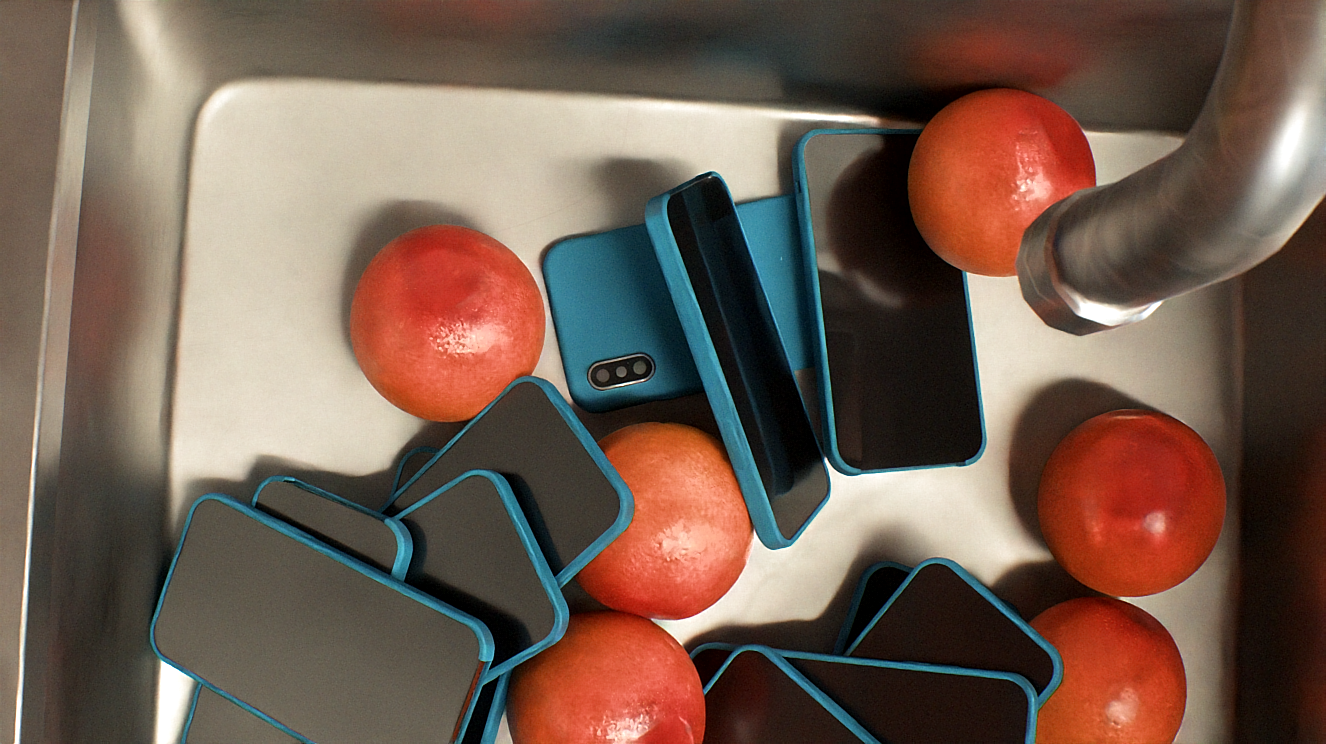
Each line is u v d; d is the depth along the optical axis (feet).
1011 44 2.108
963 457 2.344
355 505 2.236
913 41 2.124
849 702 2.204
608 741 2.081
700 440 2.198
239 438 2.374
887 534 2.378
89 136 1.797
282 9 2.131
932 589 2.213
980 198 2.190
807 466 2.317
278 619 2.201
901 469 2.341
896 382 2.337
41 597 1.649
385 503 2.276
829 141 2.380
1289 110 0.694
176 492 2.360
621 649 2.126
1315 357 2.194
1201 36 2.014
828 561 2.371
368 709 2.123
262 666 2.202
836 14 2.035
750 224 2.404
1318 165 0.712
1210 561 2.384
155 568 2.314
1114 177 2.461
